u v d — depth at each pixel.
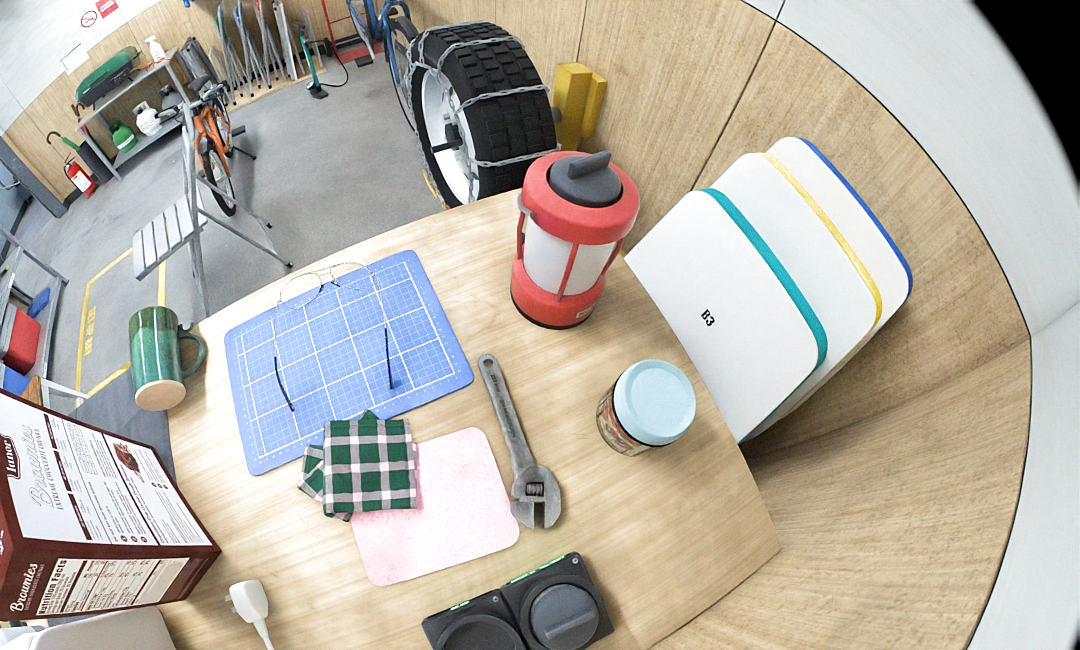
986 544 0.094
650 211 1.028
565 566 0.368
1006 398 0.152
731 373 0.625
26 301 1.496
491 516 0.402
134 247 1.117
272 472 0.421
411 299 0.479
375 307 0.477
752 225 0.521
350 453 0.403
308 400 0.443
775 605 0.285
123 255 1.704
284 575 0.387
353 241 1.613
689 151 0.760
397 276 0.490
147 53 1.416
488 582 0.386
